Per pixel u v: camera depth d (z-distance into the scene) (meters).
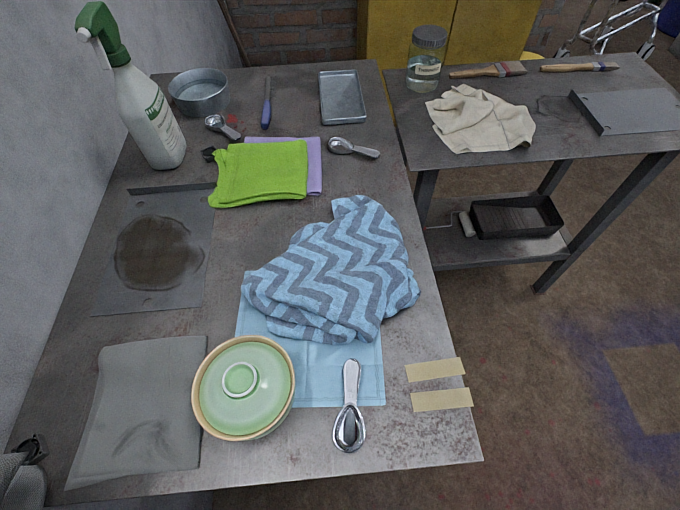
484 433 1.209
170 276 0.580
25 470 0.385
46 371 0.500
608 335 1.390
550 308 1.459
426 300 0.549
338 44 2.093
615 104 0.892
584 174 1.879
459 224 1.330
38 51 0.570
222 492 1.132
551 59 1.019
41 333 0.529
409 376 0.485
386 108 0.823
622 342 1.373
